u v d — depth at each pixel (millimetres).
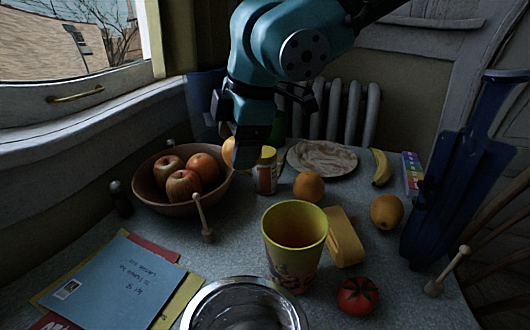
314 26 182
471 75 644
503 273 973
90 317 246
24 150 281
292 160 593
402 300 270
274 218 296
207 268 337
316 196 438
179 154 545
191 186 407
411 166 533
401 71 751
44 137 314
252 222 430
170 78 696
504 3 548
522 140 707
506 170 771
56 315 256
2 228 298
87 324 241
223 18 593
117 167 491
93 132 373
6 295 288
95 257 323
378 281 304
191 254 360
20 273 335
